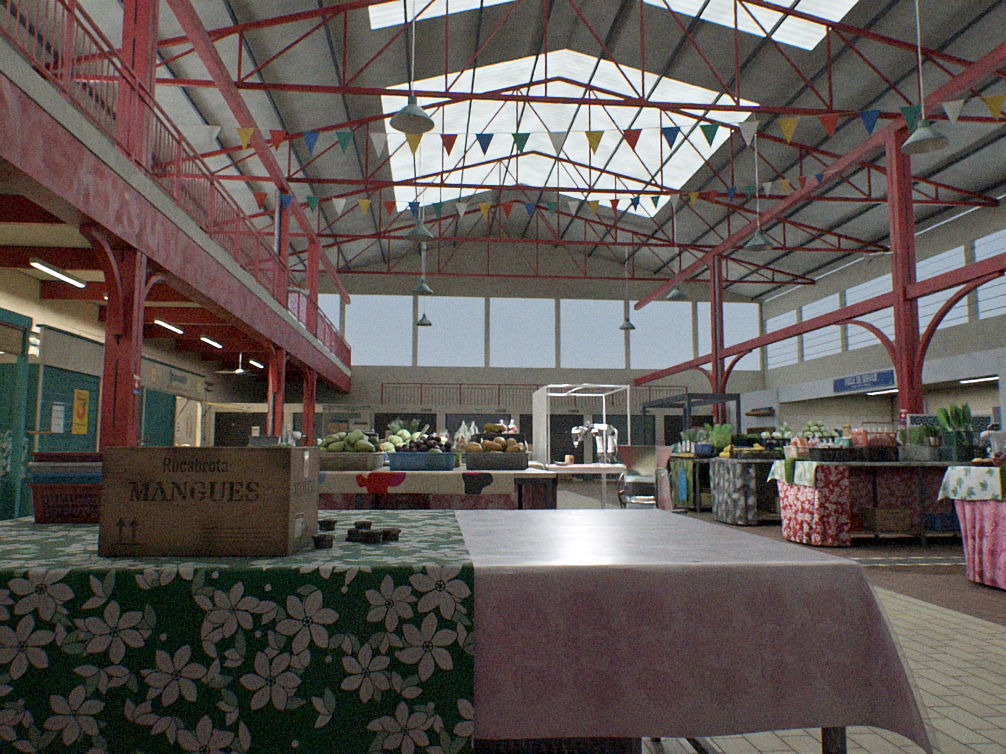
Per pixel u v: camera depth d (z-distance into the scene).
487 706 1.386
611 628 1.426
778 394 21.544
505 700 1.390
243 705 1.325
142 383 12.180
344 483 4.335
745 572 1.463
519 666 1.400
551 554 1.575
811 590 1.469
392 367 31.732
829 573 1.478
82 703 1.305
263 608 1.357
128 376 8.575
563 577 1.429
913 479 9.020
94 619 1.330
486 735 1.380
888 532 8.019
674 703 1.419
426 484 4.379
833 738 1.474
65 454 2.169
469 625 1.388
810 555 1.572
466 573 1.406
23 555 1.528
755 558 1.526
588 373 32.502
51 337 9.255
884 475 9.002
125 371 8.577
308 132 9.474
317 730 1.335
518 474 4.441
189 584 1.355
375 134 9.347
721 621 1.447
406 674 1.367
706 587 1.452
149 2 9.027
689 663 1.430
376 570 1.393
